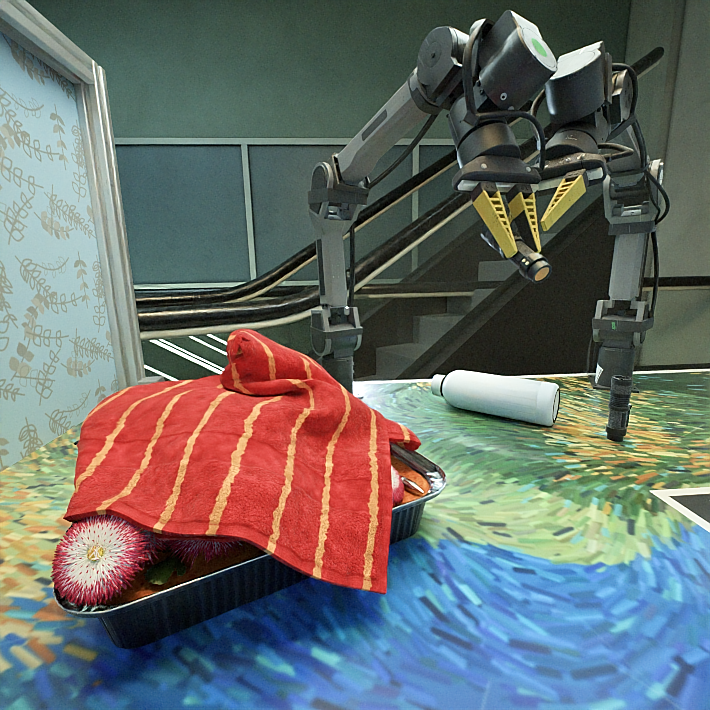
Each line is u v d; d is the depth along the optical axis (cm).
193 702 23.9
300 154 411.9
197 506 27.0
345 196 68.1
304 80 396.6
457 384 69.4
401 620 29.2
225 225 420.2
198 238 420.7
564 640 27.4
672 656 26.1
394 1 388.8
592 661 25.9
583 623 28.7
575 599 30.7
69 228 67.9
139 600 24.5
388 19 391.6
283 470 30.4
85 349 71.3
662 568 33.6
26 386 57.3
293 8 383.3
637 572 33.3
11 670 26.1
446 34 43.7
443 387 71.7
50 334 62.5
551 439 58.8
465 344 202.8
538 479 48.0
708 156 340.6
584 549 36.1
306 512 29.7
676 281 308.0
